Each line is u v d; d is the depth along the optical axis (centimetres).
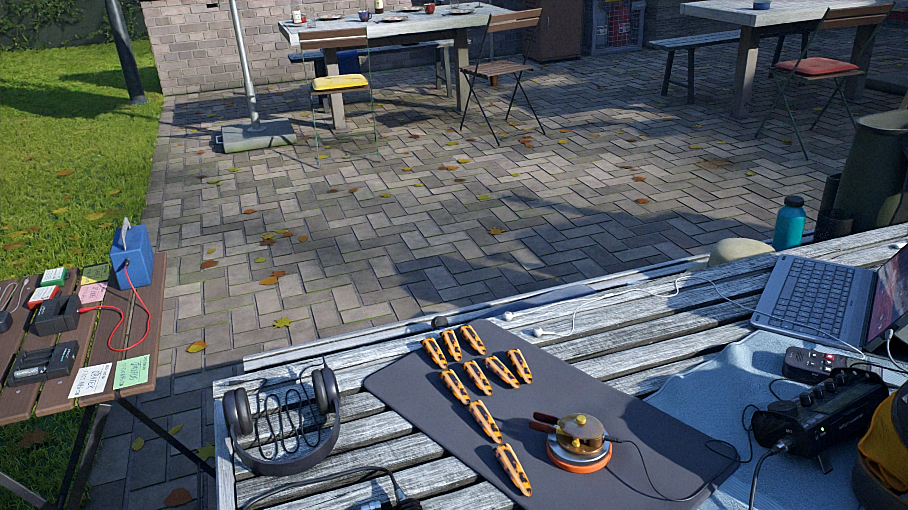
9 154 495.6
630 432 92.8
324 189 401.3
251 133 488.5
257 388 107.9
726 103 520.8
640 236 322.7
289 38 445.6
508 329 119.2
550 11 665.0
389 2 673.8
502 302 187.6
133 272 151.2
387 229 344.8
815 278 127.1
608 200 363.0
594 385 103.2
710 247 307.8
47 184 430.3
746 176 383.5
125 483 196.6
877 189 182.5
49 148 504.7
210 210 380.4
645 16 720.0
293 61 537.5
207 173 438.1
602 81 607.3
